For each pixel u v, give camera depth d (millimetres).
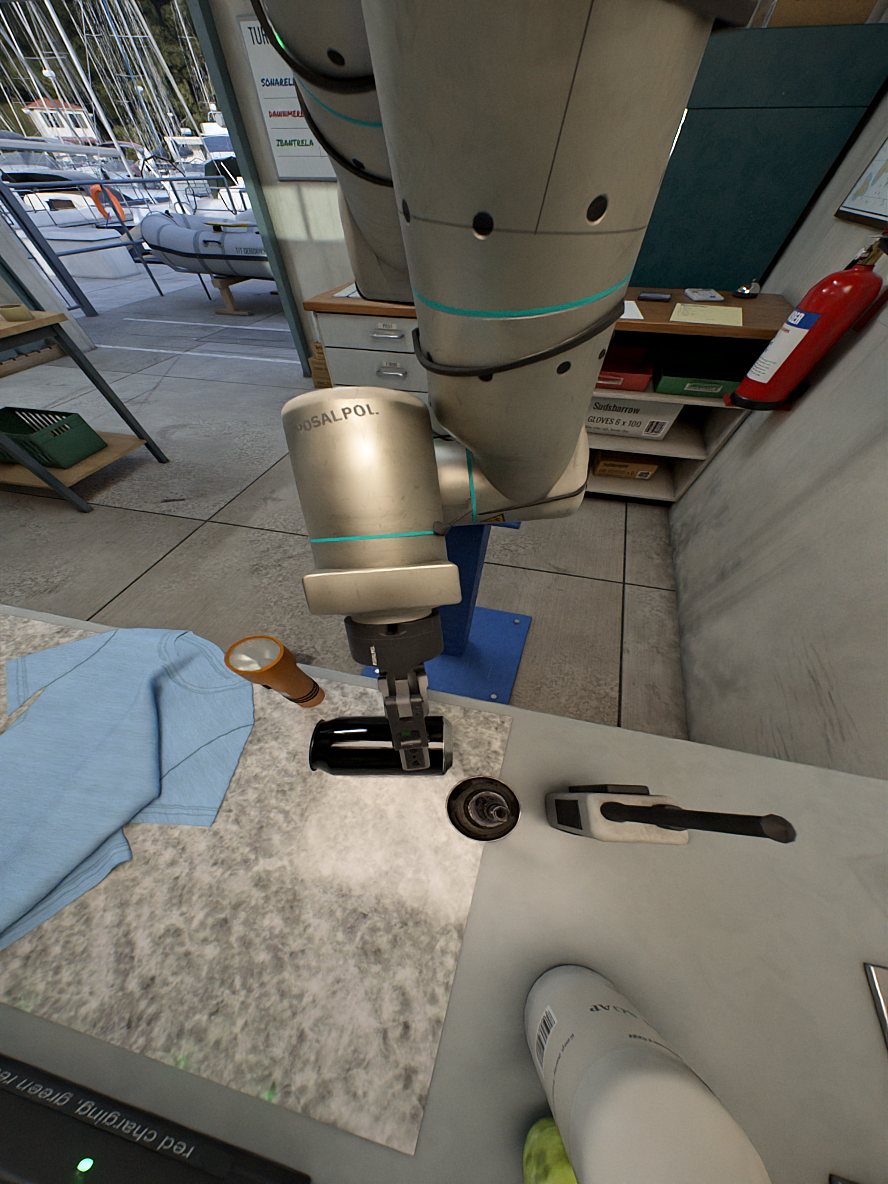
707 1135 152
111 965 283
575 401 236
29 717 406
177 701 418
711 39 1228
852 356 1030
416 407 249
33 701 420
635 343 1746
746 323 1253
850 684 751
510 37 104
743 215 1546
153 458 2346
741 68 1262
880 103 1272
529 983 278
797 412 1190
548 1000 249
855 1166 228
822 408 1082
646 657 1415
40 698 421
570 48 105
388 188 262
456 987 277
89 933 295
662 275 1761
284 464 2304
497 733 398
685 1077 175
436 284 175
